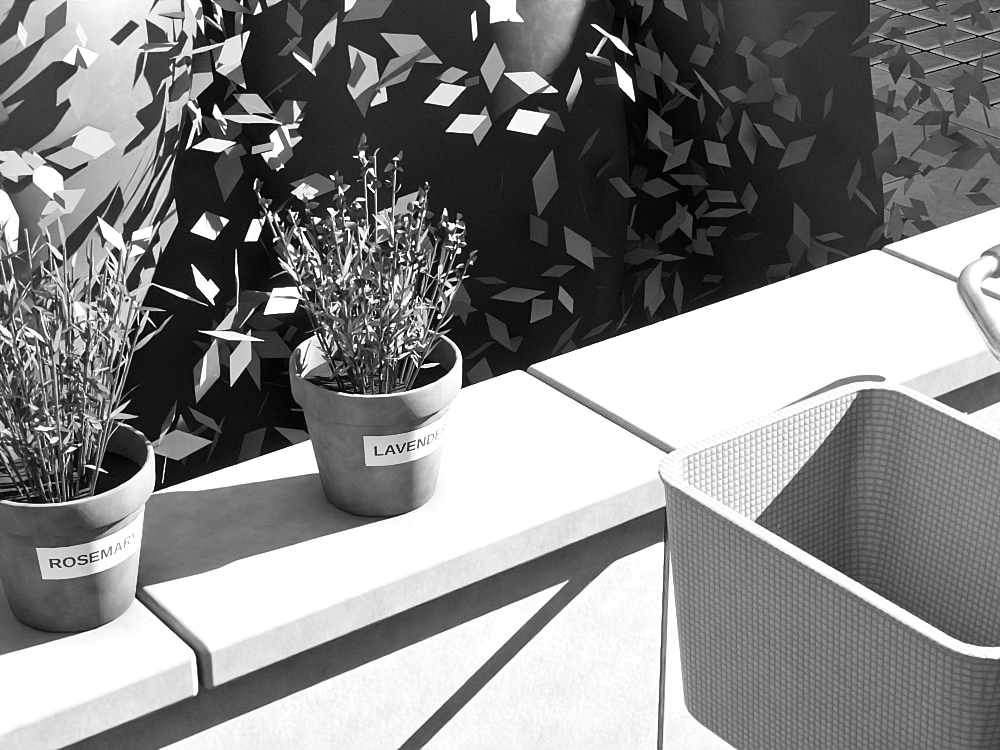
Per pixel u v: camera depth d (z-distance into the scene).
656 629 1.970
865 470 1.796
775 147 3.518
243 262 3.186
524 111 2.882
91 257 1.568
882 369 2.039
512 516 1.782
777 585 1.553
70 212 2.613
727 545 1.588
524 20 3.089
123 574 1.619
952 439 1.724
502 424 1.937
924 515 1.767
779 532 1.758
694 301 3.842
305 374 1.799
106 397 1.554
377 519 1.779
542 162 3.171
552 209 3.210
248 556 1.724
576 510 1.805
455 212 3.138
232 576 1.696
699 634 1.664
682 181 3.410
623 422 1.945
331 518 1.781
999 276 1.962
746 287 3.731
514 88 3.113
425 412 1.724
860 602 1.477
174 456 2.882
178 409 3.210
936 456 1.742
